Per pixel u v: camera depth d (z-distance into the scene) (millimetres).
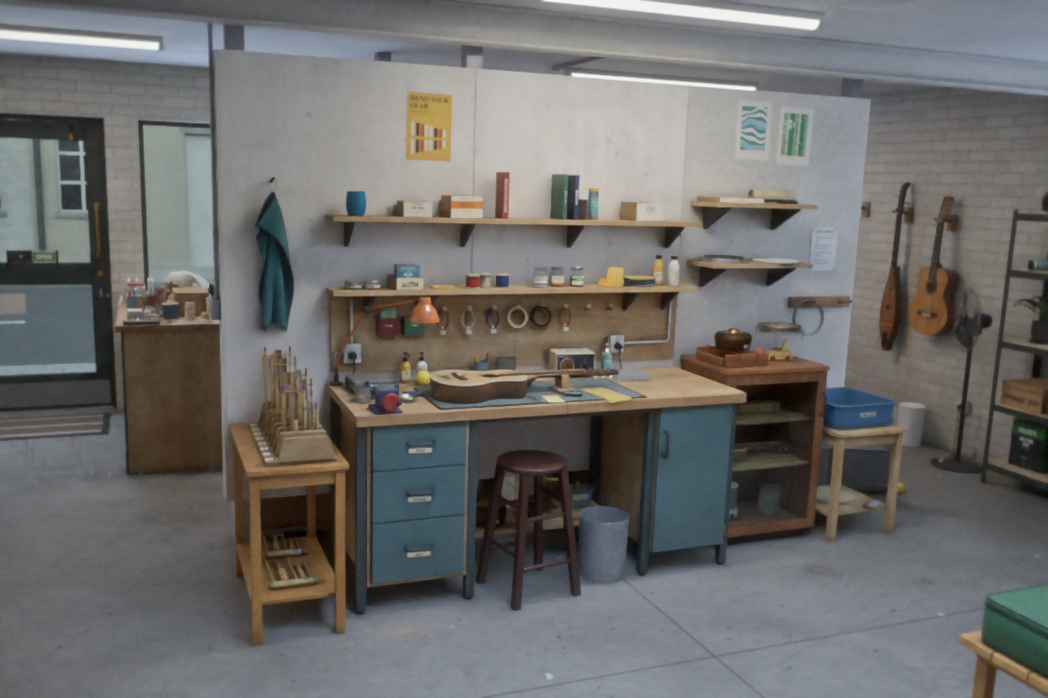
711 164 4884
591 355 4626
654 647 3758
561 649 3718
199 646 3651
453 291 4297
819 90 7198
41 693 3290
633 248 4806
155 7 3714
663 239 4859
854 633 3931
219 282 4159
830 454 5642
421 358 4396
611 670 3569
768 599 4232
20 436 6403
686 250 4920
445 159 4369
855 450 5615
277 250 4116
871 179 7431
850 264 5321
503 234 4538
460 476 3983
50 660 3512
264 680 3421
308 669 3506
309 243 4213
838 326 5368
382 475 3856
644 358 4919
